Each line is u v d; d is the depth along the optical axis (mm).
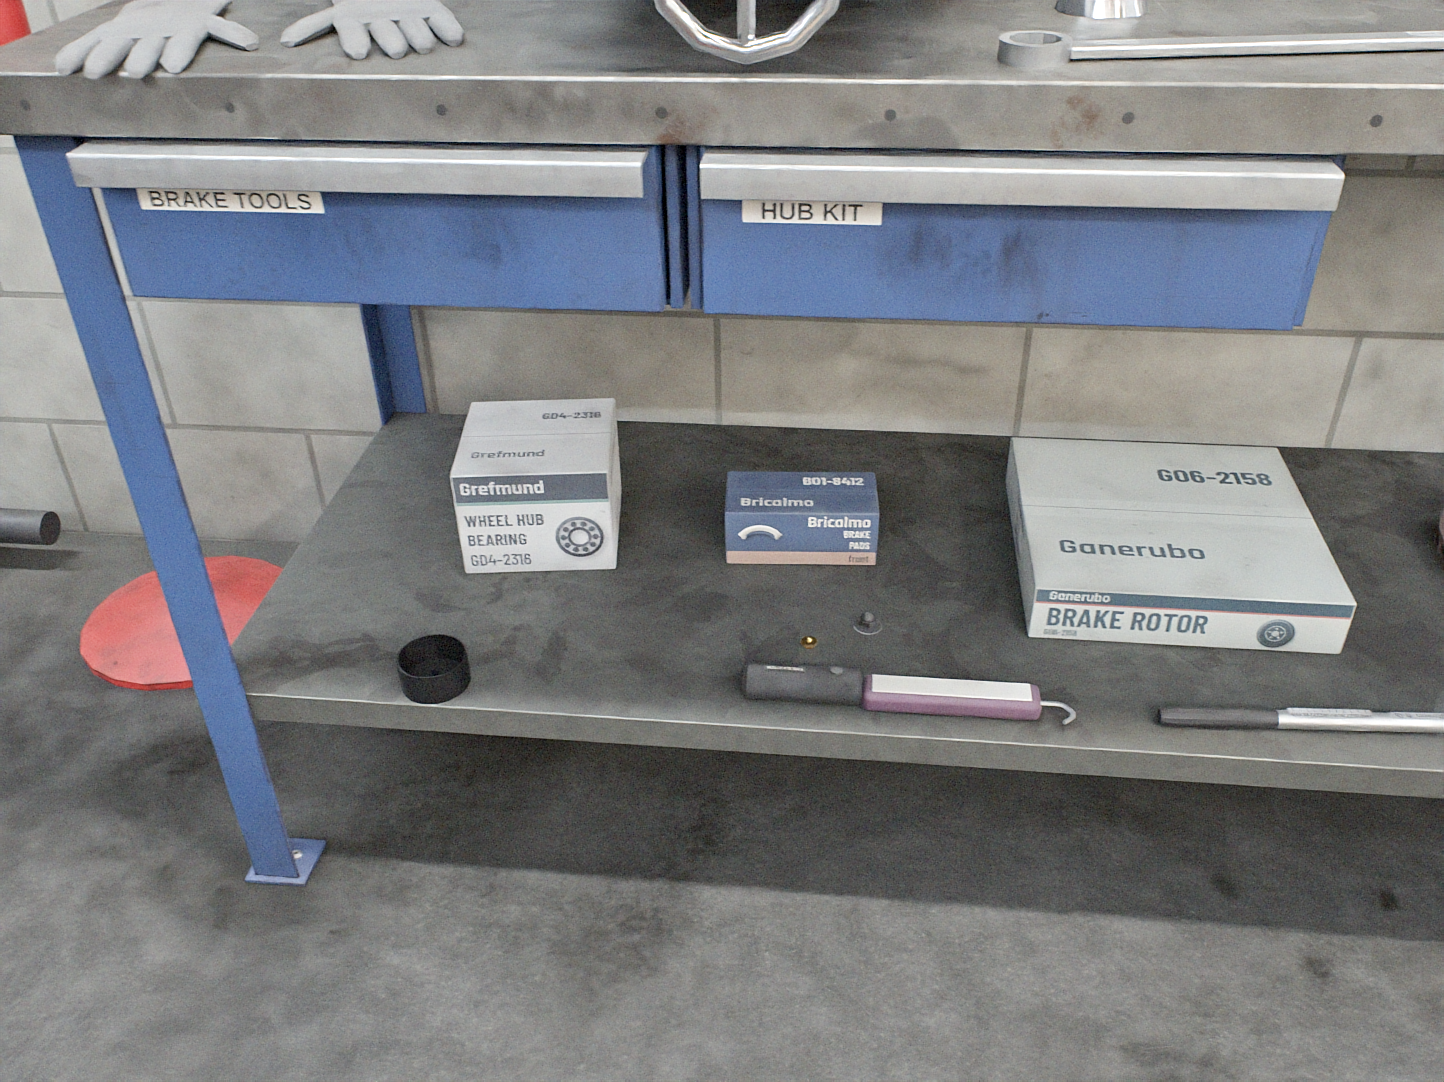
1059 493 1413
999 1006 1251
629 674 1269
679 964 1300
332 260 944
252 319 1748
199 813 1491
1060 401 1674
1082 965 1289
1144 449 1490
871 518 1381
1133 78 803
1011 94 809
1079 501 1399
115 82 874
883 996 1264
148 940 1340
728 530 1399
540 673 1273
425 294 951
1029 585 1310
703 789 1507
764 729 1202
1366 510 1490
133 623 1741
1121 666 1263
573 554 1407
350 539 1483
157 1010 1268
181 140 905
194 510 1948
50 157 951
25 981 1300
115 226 949
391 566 1435
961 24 941
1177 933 1320
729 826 1457
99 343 1039
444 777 1532
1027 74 817
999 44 844
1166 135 812
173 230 945
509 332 1712
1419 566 1394
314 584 1409
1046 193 820
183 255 956
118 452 1099
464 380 1763
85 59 878
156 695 1670
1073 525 1359
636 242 908
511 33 947
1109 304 892
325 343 1755
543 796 1503
